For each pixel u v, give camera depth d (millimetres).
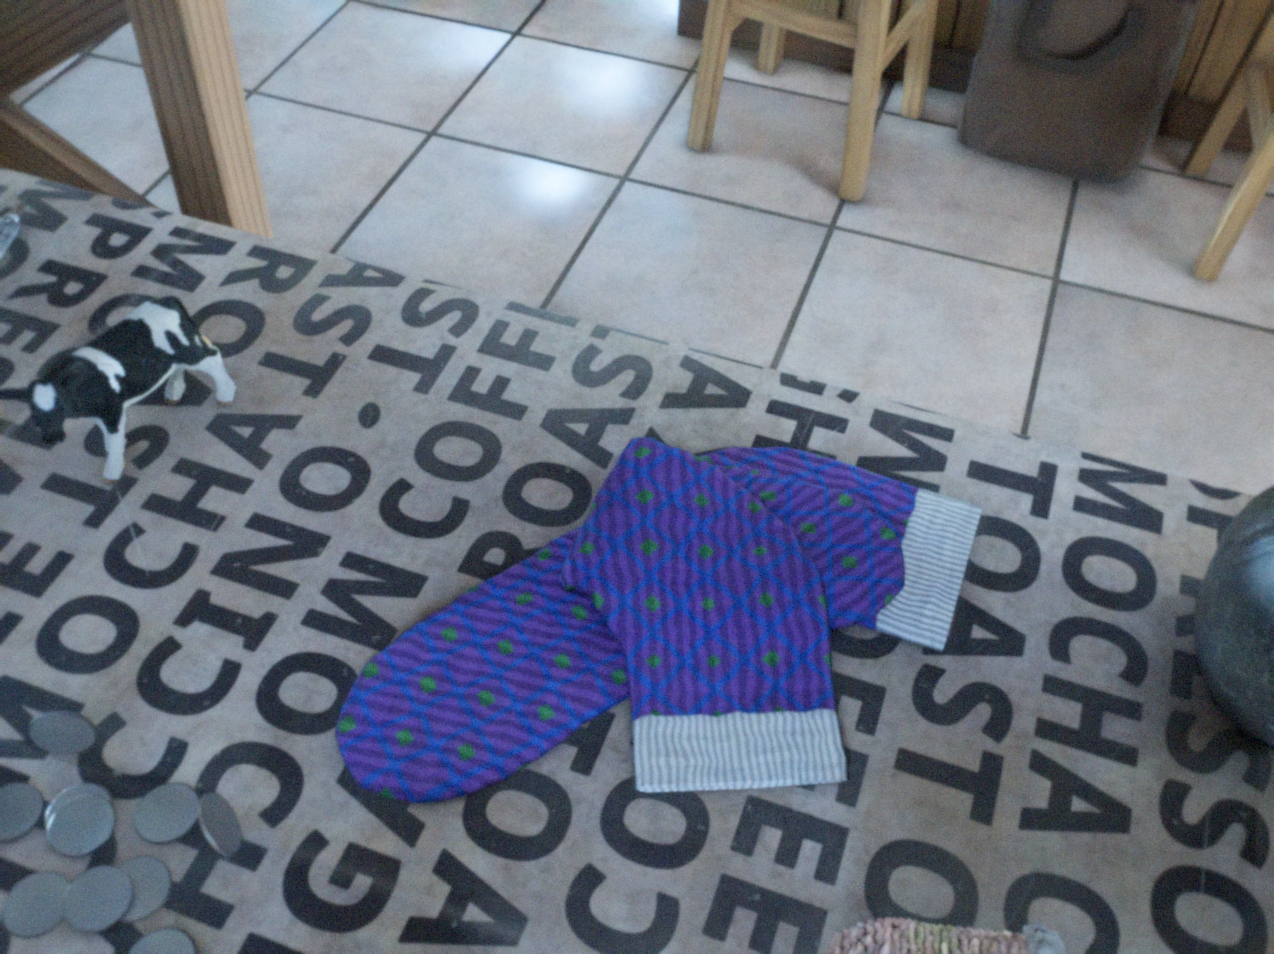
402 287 521
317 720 387
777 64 2060
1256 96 1675
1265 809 373
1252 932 348
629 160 1904
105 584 420
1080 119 1822
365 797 370
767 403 480
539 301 1682
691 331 1648
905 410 479
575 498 449
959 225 1812
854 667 404
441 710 385
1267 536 346
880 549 424
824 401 481
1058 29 1738
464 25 2163
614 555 404
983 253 1770
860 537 427
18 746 379
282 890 351
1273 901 354
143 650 403
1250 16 1805
